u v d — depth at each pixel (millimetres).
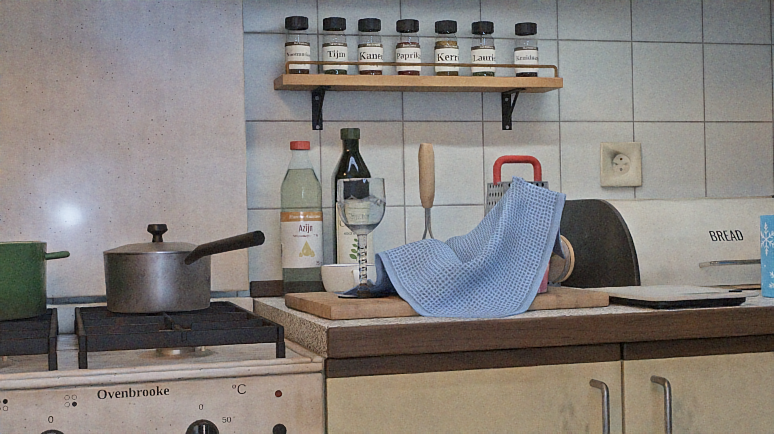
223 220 1896
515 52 2047
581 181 2128
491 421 1461
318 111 1968
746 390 1561
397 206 2032
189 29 1881
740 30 2219
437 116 2052
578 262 2005
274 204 1972
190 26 1882
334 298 1597
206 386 1359
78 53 1834
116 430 1330
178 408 1350
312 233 1885
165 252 1661
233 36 1901
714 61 2203
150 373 1337
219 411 1363
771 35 2237
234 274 1901
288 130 1979
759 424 1566
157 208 1867
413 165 2040
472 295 1532
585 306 1585
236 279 1901
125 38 1853
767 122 2235
